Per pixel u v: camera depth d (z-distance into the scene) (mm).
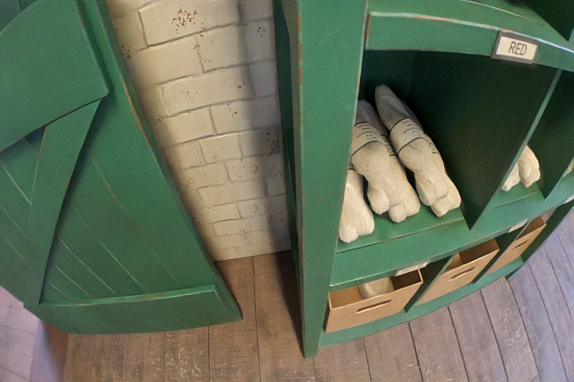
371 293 719
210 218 826
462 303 859
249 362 799
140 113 313
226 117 593
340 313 603
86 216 388
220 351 817
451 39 150
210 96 549
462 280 701
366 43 148
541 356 664
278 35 445
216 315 797
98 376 710
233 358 805
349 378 761
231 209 814
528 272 879
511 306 813
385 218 450
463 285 755
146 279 570
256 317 888
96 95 247
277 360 803
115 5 368
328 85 164
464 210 436
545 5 191
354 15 136
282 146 682
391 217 431
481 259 612
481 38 150
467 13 152
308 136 190
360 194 443
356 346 819
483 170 373
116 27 395
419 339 809
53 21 173
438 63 465
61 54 199
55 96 224
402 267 397
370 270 398
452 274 618
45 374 653
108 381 708
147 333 833
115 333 802
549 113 409
